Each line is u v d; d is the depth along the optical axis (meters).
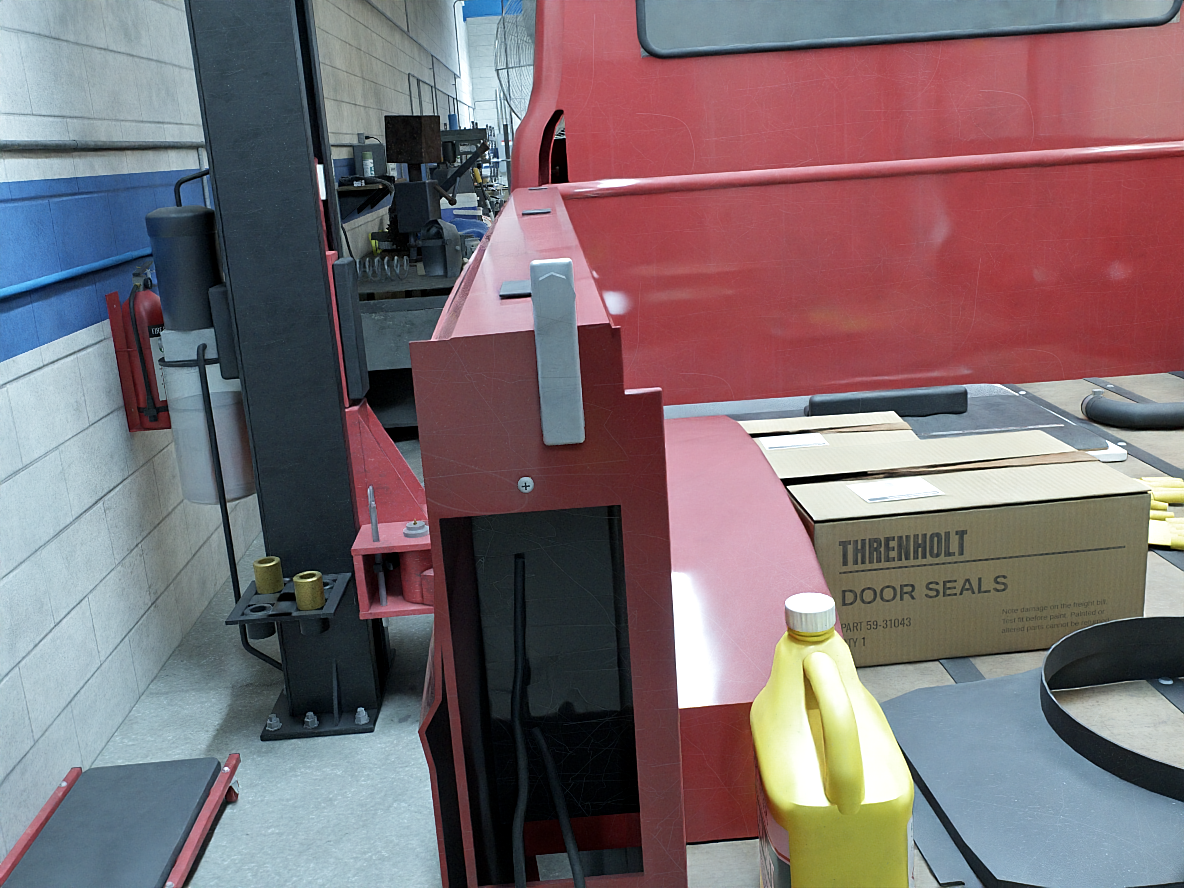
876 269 2.727
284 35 2.622
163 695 3.270
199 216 2.824
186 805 2.518
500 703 0.775
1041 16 16.506
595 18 2.626
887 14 22.684
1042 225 2.719
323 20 6.934
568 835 0.706
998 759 1.105
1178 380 2.738
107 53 3.379
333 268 2.852
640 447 0.668
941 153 2.739
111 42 3.418
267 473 2.881
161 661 3.447
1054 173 2.689
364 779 2.757
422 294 10.739
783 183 2.663
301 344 2.803
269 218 2.723
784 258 2.710
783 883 0.844
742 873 1.029
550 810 0.797
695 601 1.150
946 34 2.661
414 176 6.642
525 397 0.614
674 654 0.703
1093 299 2.770
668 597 0.693
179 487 3.724
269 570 2.839
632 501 0.677
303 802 2.676
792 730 0.879
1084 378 2.814
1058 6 3.676
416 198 6.636
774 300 2.734
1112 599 1.402
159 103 3.811
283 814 2.633
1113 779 1.040
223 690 3.276
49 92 2.957
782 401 2.642
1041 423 2.299
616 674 0.773
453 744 0.664
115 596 3.138
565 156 3.833
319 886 2.363
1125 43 2.695
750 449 1.493
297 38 2.665
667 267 2.702
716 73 2.669
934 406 2.409
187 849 2.368
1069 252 2.738
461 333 0.615
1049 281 2.754
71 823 2.478
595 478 0.627
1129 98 2.727
